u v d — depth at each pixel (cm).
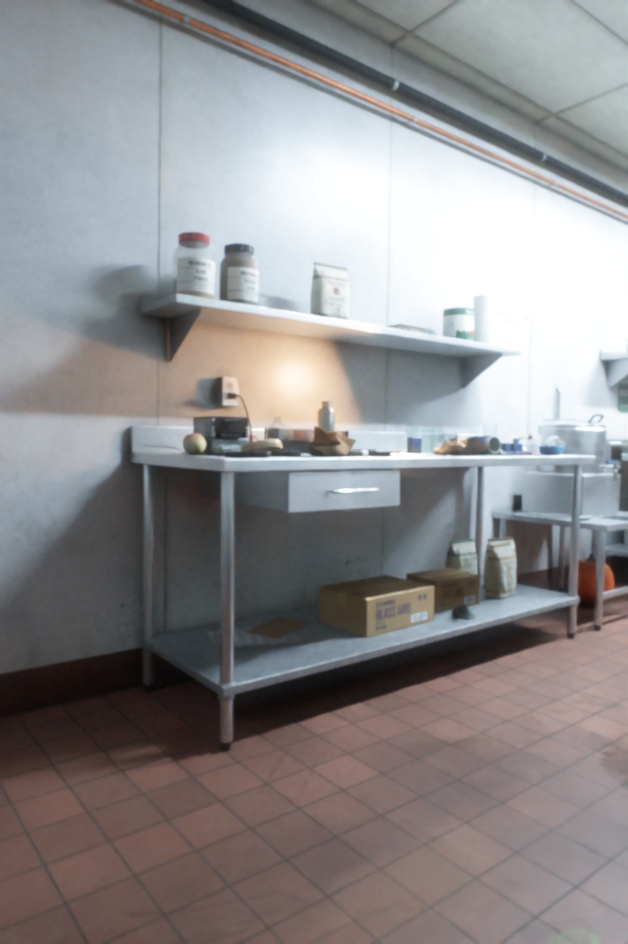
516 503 397.7
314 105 289.5
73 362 231.2
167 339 252.7
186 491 261.1
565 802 174.8
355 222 307.6
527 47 314.8
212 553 269.9
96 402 237.0
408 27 301.6
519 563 402.9
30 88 217.2
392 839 157.7
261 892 138.3
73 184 227.7
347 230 304.9
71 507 233.5
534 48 315.4
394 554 335.2
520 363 392.8
